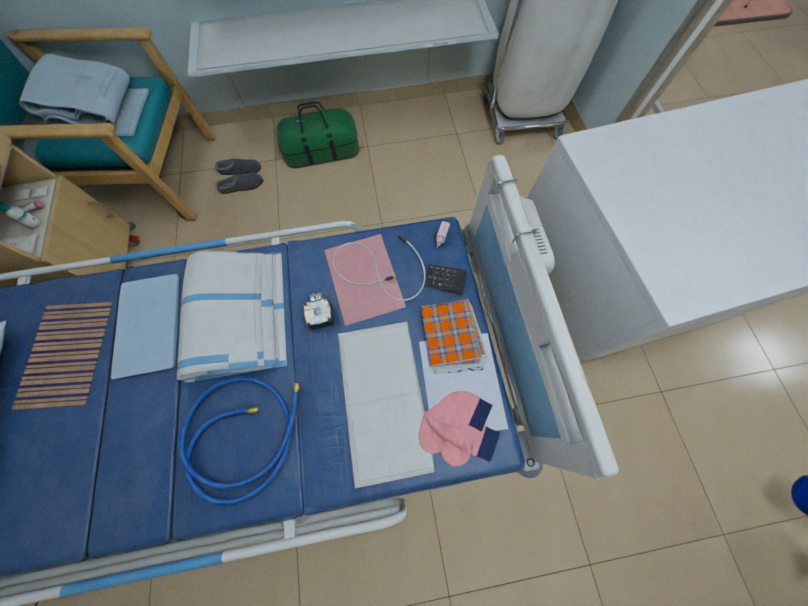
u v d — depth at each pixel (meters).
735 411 1.610
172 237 1.967
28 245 1.357
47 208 1.436
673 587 1.370
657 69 1.571
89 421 1.006
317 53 1.632
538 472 1.145
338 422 1.001
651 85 1.645
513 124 2.102
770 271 0.849
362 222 1.997
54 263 1.387
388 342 1.082
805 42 2.545
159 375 1.053
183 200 2.060
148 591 1.374
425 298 1.140
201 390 1.036
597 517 1.458
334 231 1.976
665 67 1.563
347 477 0.949
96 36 1.611
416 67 2.163
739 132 1.013
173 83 1.846
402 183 2.097
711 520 1.452
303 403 1.021
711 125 1.024
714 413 1.607
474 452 0.967
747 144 0.997
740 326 1.759
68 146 1.603
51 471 0.959
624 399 1.632
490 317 1.325
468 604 1.354
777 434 1.572
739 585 1.371
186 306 1.015
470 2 1.766
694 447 1.555
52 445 0.983
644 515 1.460
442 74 2.239
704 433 1.576
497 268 1.098
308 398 1.026
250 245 1.946
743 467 1.524
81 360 1.070
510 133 2.238
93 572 1.017
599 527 1.445
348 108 2.326
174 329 1.093
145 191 2.085
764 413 1.606
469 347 1.066
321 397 1.027
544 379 0.888
